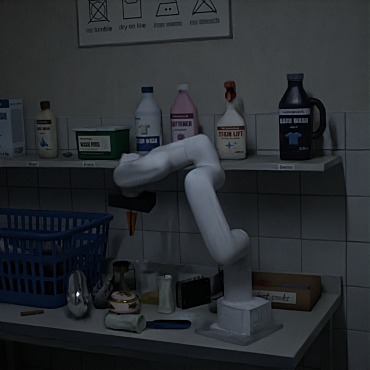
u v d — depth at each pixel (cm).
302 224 244.1
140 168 201.6
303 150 223.6
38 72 279.5
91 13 265.7
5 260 249.8
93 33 266.6
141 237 270.5
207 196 190.3
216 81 250.1
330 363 239.8
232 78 247.6
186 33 251.5
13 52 283.0
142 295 238.5
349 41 229.8
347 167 235.1
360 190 234.4
